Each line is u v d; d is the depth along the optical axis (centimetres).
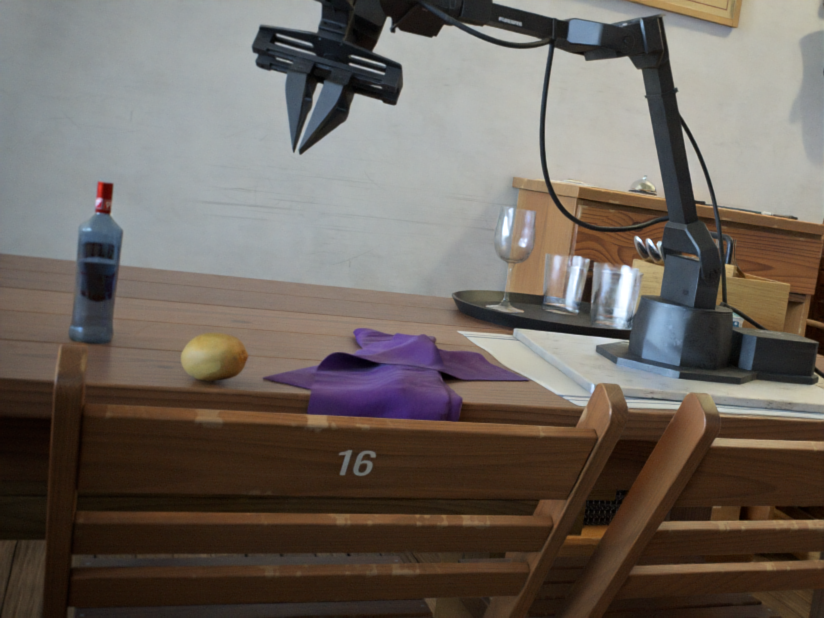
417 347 114.3
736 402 119.9
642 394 115.8
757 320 185.9
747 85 319.0
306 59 104.4
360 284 277.5
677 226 132.7
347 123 269.4
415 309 160.7
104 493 156.8
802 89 327.9
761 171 326.2
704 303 131.8
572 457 90.2
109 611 114.8
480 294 181.1
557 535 97.1
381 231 277.7
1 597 209.9
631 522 100.0
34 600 210.8
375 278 279.0
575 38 119.8
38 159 240.7
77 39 240.2
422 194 280.9
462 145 283.5
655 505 96.3
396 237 279.7
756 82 320.2
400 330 138.2
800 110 328.8
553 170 296.1
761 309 185.9
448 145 281.8
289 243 267.9
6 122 236.8
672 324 130.0
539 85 290.2
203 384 91.5
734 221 270.9
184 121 252.7
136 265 253.2
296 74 102.6
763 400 121.0
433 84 277.4
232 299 142.4
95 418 72.9
